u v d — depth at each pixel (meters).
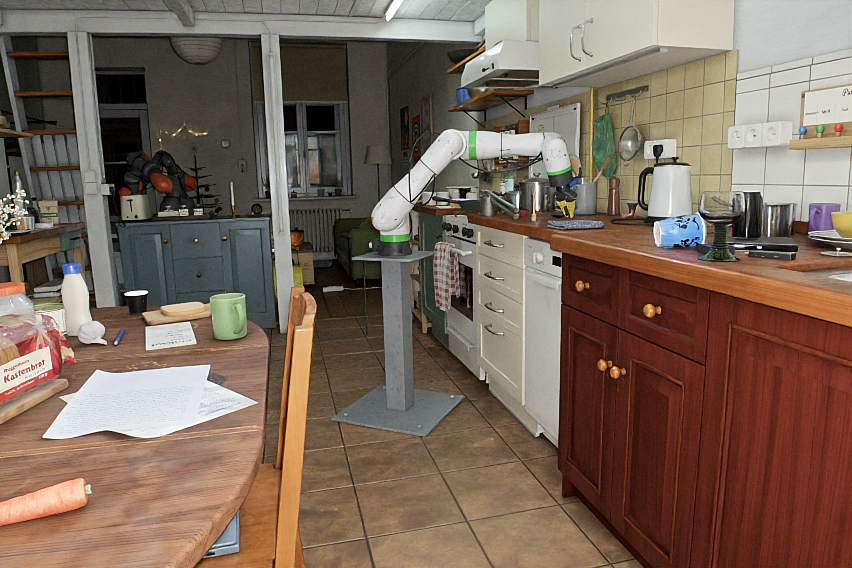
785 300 0.967
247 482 0.704
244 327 1.334
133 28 3.695
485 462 2.260
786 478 1.033
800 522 1.006
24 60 6.510
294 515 0.974
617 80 2.564
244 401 0.944
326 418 2.715
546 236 2.005
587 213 2.647
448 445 2.414
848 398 0.903
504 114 3.974
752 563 1.123
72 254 4.367
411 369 2.784
